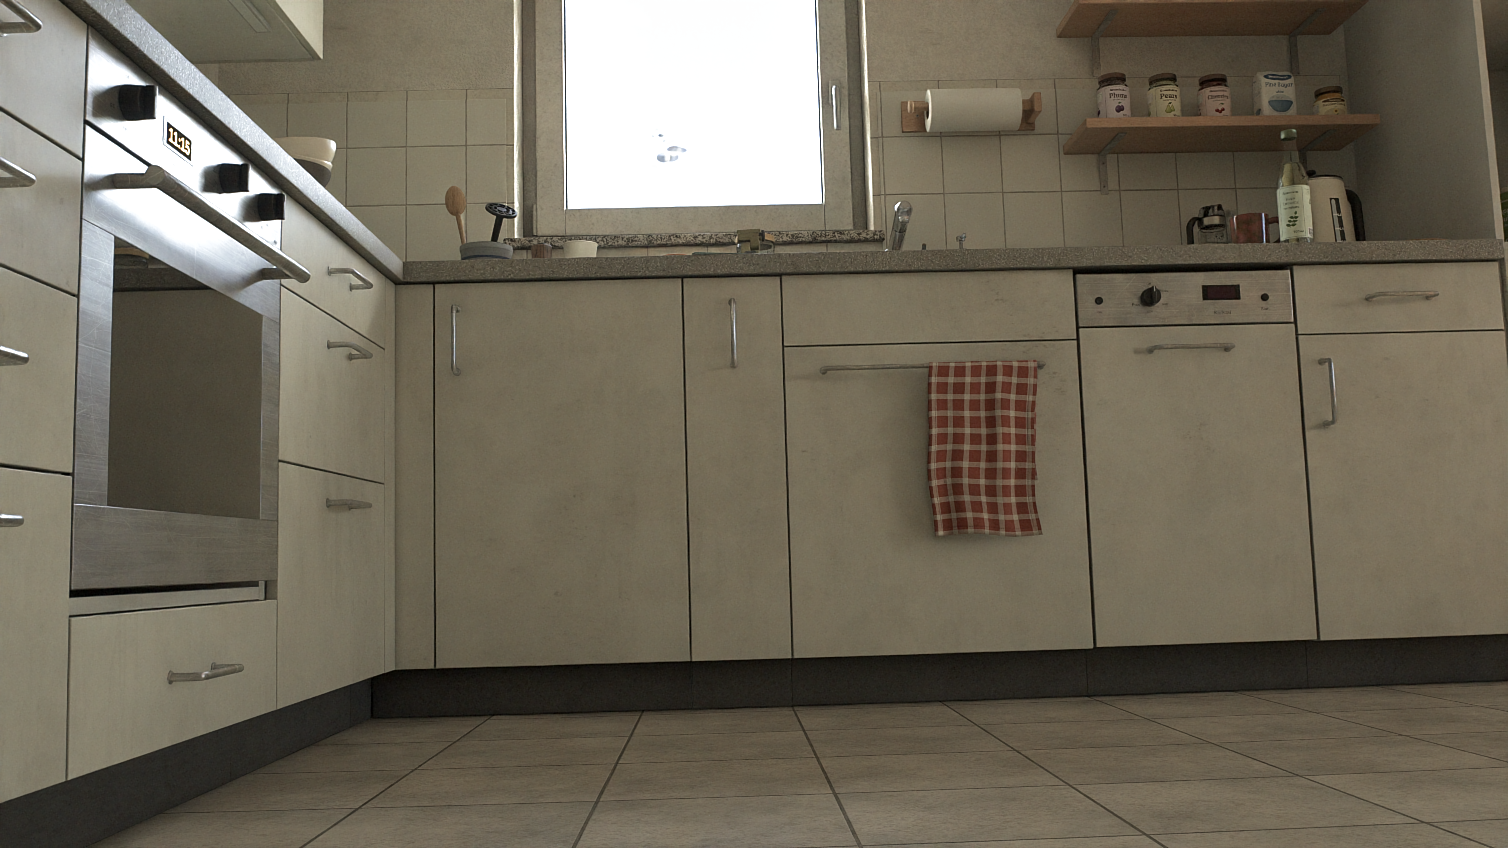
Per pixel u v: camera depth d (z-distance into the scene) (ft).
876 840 4.437
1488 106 8.960
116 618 4.441
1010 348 8.557
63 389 4.117
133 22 4.534
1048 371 8.546
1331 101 10.343
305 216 6.645
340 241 7.265
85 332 4.272
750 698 8.480
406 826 4.891
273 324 6.122
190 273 5.155
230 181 5.482
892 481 8.443
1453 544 8.489
